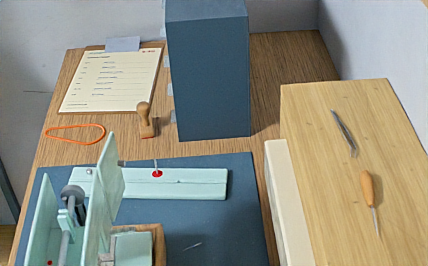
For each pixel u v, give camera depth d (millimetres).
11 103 1664
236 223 993
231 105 1132
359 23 1136
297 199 855
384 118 892
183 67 1069
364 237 700
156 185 1064
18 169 1835
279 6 1515
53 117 1282
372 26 1048
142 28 1535
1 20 1484
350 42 1225
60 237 722
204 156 1141
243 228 982
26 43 1537
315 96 950
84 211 776
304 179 809
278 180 891
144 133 1190
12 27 1501
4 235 1959
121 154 1164
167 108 1283
